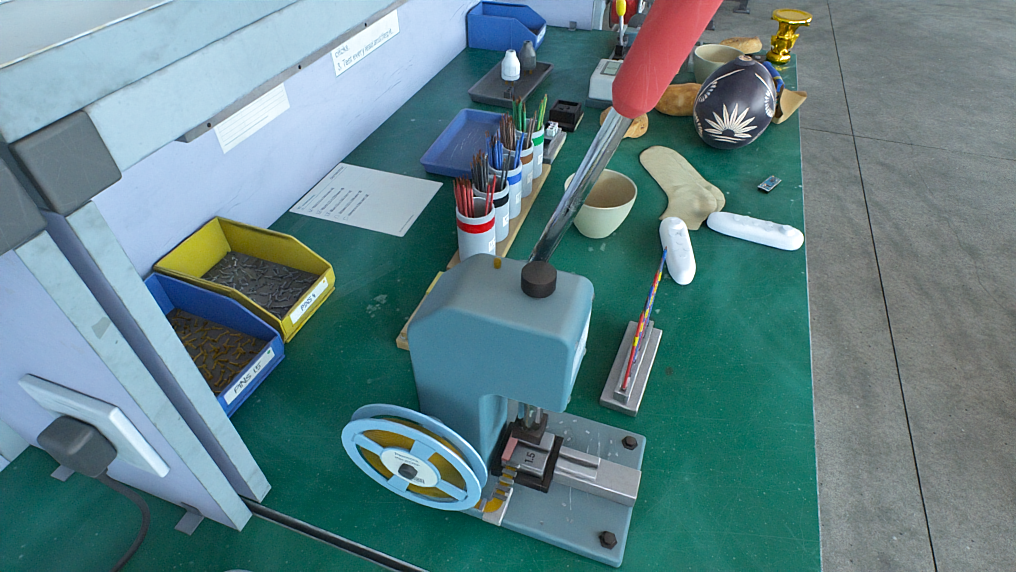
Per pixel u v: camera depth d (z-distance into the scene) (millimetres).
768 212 844
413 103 1108
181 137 345
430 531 495
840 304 1802
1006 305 1800
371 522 500
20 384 388
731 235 798
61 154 271
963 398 1537
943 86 3006
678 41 277
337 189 885
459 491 444
